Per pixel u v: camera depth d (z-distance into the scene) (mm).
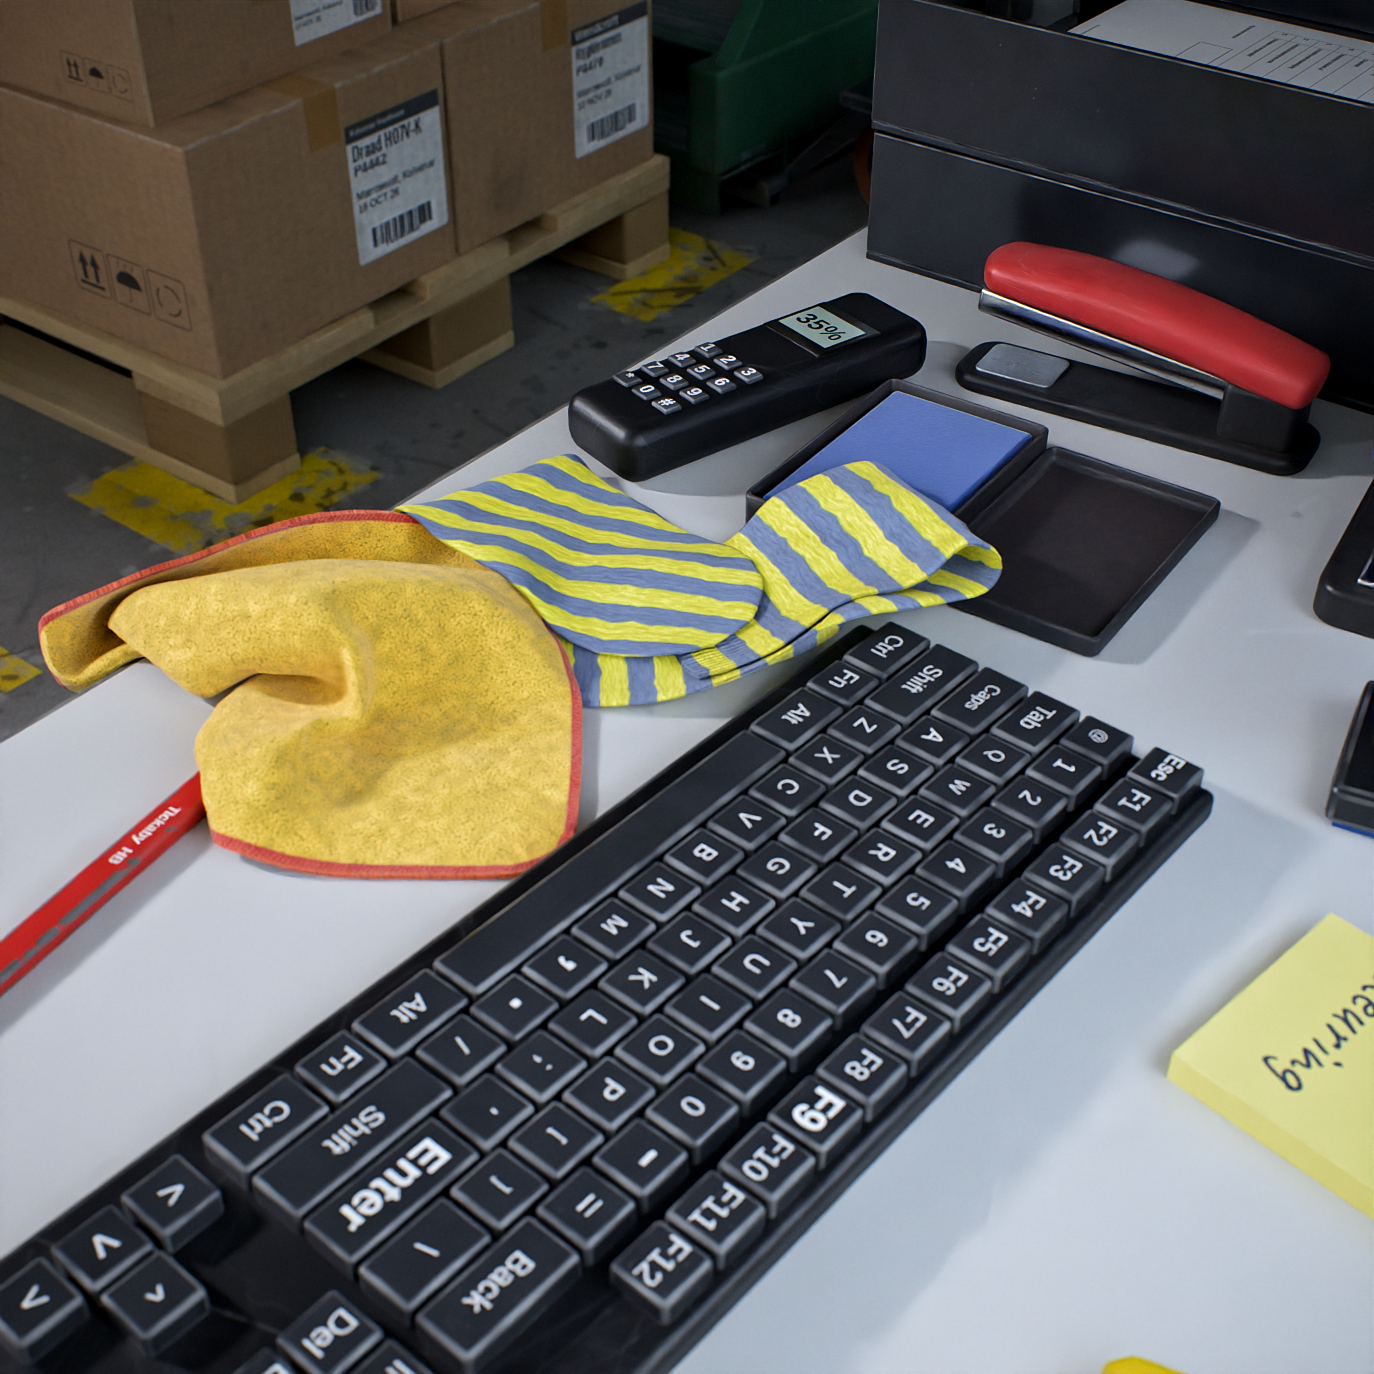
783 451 748
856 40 2722
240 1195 449
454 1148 451
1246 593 670
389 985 503
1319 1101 476
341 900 547
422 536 682
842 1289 444
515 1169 446
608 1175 447
